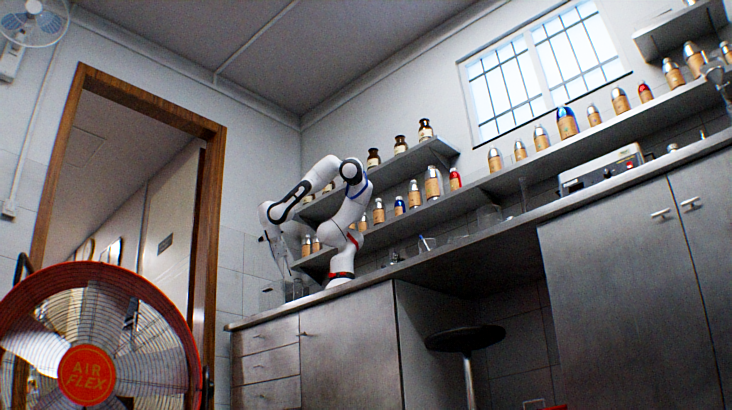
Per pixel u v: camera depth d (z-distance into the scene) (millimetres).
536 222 1595
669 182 1360
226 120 3227
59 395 1242
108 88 2642
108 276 1442
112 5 2639
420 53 3070
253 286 2951
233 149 3192
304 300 2217
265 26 2939
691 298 1196
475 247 1748
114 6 2648
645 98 1863
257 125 3427
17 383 1770
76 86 2448
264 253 3101
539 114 2416
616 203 1428
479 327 1739
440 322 2105
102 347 1349
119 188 4511
